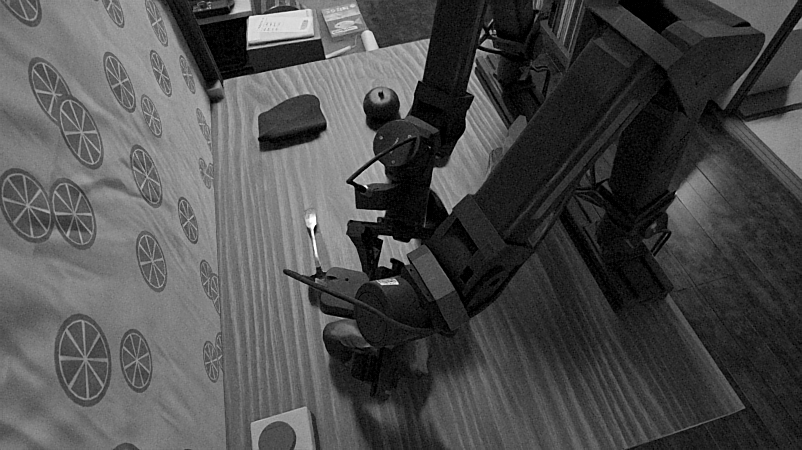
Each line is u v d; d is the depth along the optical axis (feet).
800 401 4.133
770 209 5.325
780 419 4.055
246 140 2.959
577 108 1.147
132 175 1.675
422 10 7.945
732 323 4.568
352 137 2.938
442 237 1.437
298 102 3.084
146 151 1.858
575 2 6.365
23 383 0.935
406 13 7.916
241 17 6.098
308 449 1.747
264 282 2.364
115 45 1.816
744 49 1.104
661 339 2.117
